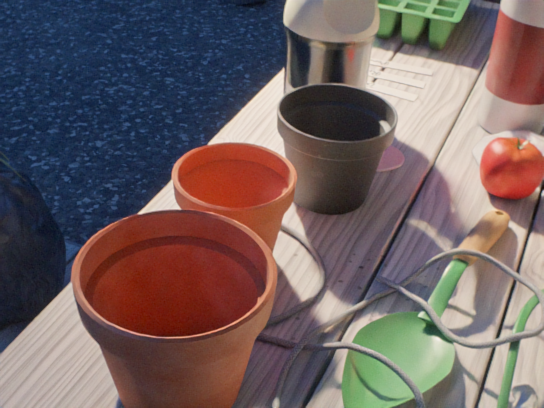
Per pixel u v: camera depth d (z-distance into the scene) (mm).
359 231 698
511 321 614
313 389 569
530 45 753
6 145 2402
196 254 540
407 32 1001
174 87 2720
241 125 837
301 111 724
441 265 665
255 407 541
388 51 995
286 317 606
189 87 2722
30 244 1654
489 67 811
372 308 621
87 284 500
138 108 2598
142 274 541
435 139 827
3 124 2501
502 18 767
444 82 932
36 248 1666
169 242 538
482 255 618
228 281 538
